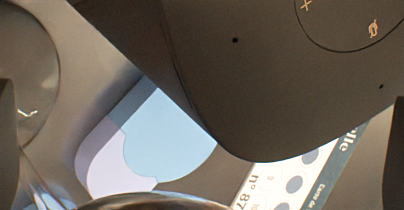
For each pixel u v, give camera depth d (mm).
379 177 474
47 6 334
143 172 373
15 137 155
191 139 379
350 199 469
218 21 199
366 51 224
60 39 342
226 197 421
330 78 221
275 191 434
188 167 385
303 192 444
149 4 201
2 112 145
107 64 358
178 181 402
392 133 154
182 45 201
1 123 144
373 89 233
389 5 223
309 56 214
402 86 242
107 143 358
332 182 452
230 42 203
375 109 242
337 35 217
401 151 146
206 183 411
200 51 203
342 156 448
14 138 155
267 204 434
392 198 151
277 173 429
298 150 233
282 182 434
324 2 211
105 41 353
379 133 460
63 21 340
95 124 366
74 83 354
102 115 367
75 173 371
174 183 401
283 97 217
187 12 197
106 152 359
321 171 445
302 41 211
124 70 363
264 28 204
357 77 226
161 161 376
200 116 213
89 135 366
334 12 214
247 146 223
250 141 222
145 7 204
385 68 231
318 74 219
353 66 224
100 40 352
